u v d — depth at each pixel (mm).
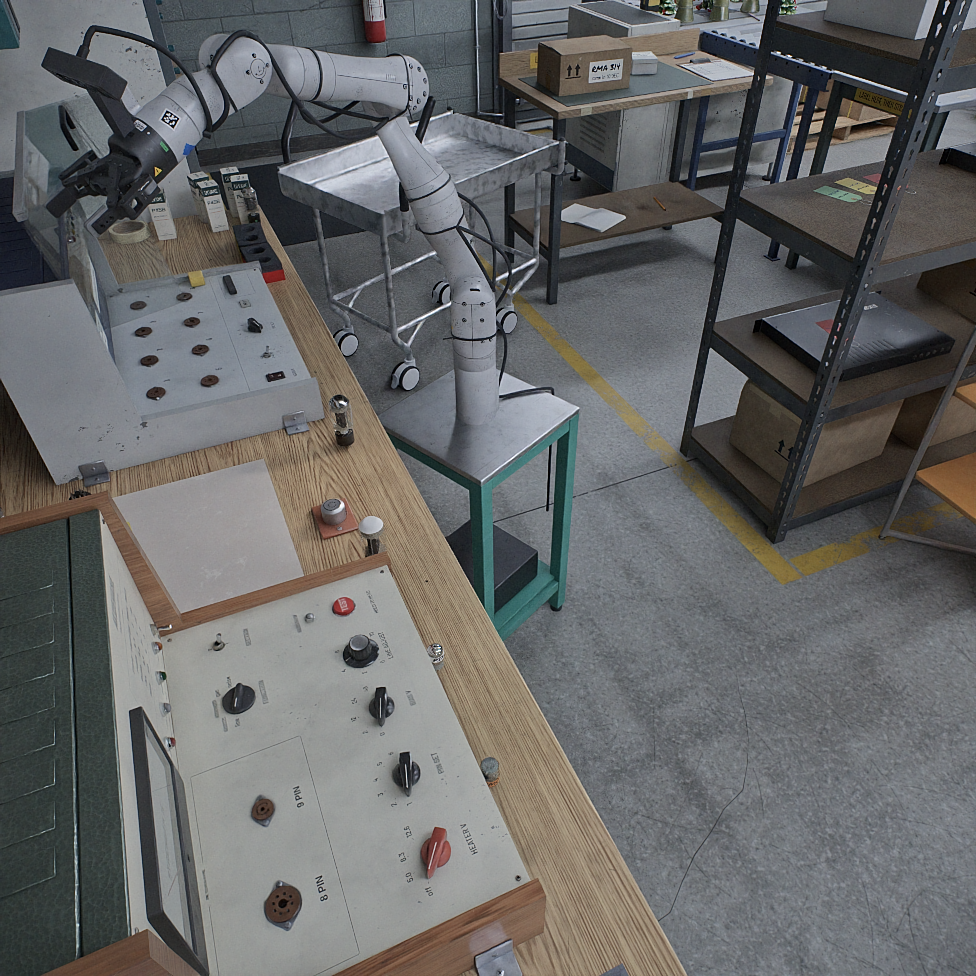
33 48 1938
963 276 2450
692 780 1866
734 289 3735
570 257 4028
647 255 4030
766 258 3979
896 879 1695
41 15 1906
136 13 1976
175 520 1266
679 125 3913
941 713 1996
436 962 724
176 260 1998
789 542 2458
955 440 2674
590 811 892
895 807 1813
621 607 2268
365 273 3923
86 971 498
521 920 749
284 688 923
